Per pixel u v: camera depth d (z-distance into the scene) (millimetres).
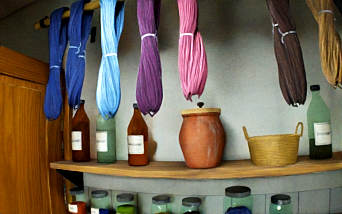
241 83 852
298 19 809
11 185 682
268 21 847
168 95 933
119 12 658
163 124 923
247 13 878
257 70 839
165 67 953
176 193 869
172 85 934
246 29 871
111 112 587
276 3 472
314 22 787
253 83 838
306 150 744
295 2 820
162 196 792
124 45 1030
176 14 973
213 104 874
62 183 973
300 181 734
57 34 663
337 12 758
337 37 436
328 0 431
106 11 599
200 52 536
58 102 653
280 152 605
